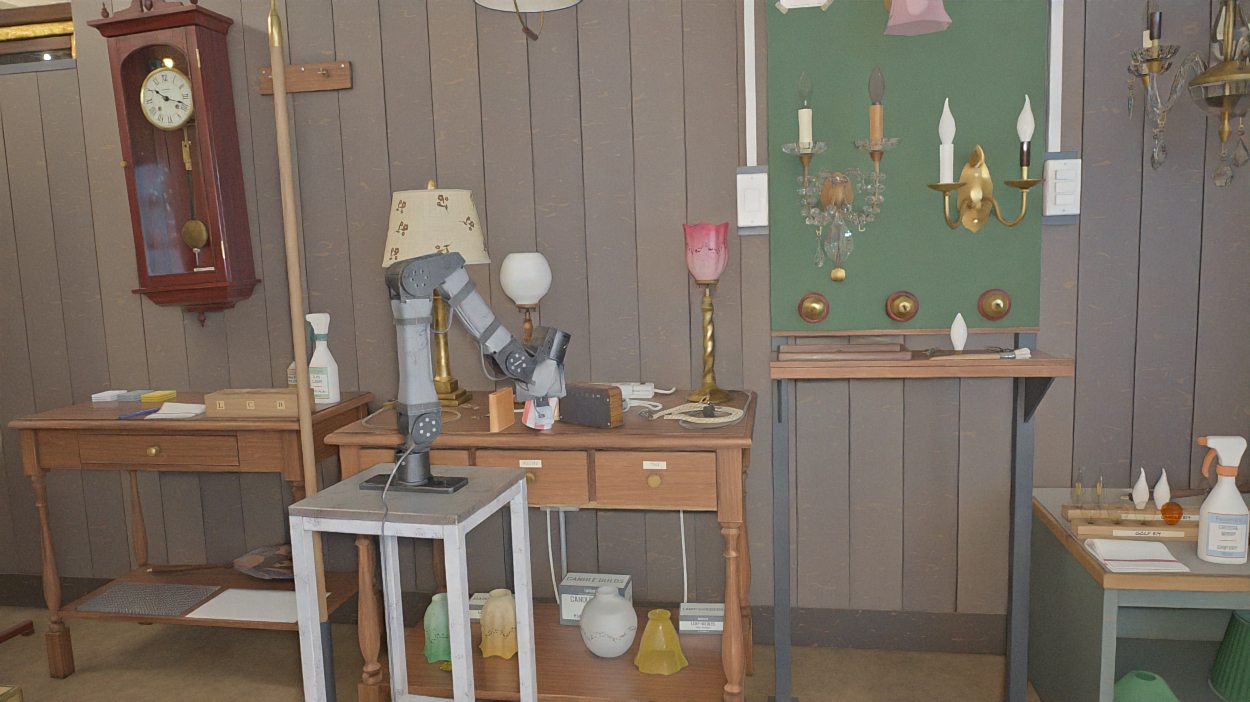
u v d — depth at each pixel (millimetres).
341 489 1594
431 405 1571
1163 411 2352
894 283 2021
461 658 1445
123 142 2632
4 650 2763
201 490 2915
